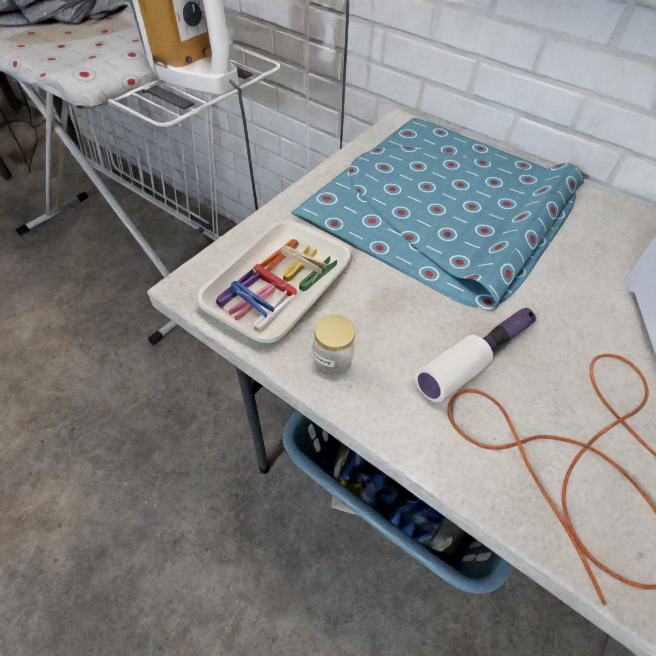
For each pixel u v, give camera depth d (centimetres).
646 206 92.6
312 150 140.1
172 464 130.6
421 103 108.3
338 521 122.7
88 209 196.7
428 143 100.2
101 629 106.4
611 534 52.6
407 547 94.5
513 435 59.7
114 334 157.4
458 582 90.9
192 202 201.9
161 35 75.8
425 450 58.0
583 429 60.5
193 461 131.3
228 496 125.7
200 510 123.2
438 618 110.0
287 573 114.8
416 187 89.9
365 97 116.4
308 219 83.4
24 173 210.5
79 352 152.4
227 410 141.4
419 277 75.5
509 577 115.9
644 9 74.3
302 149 141.8
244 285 72.2
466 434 59.5
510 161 97.2
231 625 107.7
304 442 118.2
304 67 122.5
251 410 99.0
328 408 61.2
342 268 73.2
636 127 85.1
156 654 103.9
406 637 107.5
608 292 75.8
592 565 50.6
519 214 83.3
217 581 113.2
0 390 142.9
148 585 112.1
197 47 80.5
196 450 133.3
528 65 89.5
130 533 119.2
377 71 109.8
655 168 87.4
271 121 142.3
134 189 199.3
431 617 110.1
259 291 71.4
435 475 56.1
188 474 129.0
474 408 61.9
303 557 117.1
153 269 176.6
